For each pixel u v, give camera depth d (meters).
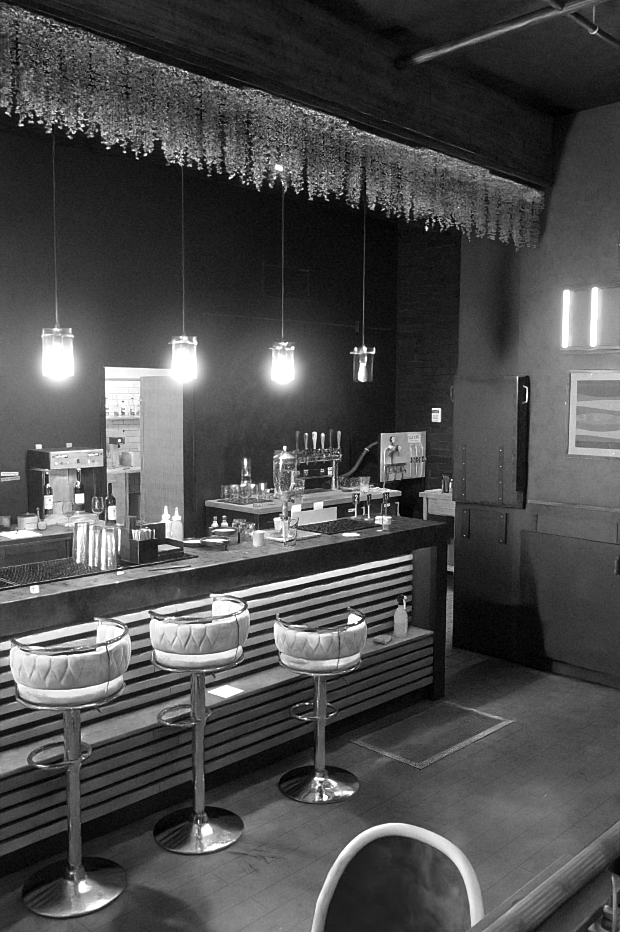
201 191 6.991
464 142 4.711
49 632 3.433
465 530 6.030
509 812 3.751
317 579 4.545
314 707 3.947
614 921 1.380
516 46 4.291
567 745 4.467
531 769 4.180
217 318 7.200
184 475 7.205
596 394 5.293
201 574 3.750
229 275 7.262
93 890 3.099
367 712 4.734
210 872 3.269
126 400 10.824
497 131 4.956
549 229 5.461
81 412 6.340
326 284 8.117
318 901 1.825
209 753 3.867
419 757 4.300
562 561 5.466
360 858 1.821
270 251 7.578
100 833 3.530
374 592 4.925
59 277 6.139
